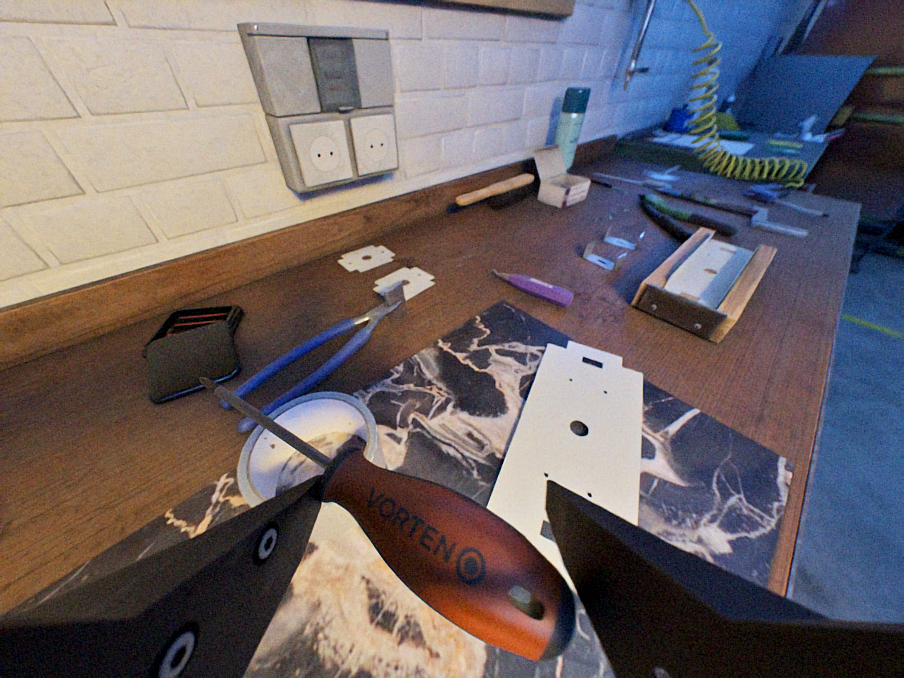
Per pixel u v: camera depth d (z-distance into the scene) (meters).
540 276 0.574
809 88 1.801
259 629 0.069
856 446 1.303
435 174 0.743
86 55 0.338
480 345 0.436
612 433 0.332
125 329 0.453
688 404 0.367
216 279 0.506
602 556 0.072
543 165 0.838
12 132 0.332
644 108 1.321
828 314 0.500
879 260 2.493
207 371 0.382
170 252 0.470
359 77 0.481
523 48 0.737
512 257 0.625
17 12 0.301
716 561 0.254
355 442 0.327
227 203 0.490
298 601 0.233
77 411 0.352
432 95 0.639
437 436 0.333
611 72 1.028
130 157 0.396
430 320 0.477
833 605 0.926
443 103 0.661
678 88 1.462
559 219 0.769
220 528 0.065
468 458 0.315
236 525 0.067
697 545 0.262
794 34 2.203
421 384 0.384
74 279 0.416
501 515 0.275
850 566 0.997
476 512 0.086
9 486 0.291
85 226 0.399
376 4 0.495
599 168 1.110
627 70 0.971
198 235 0.487
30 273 0.389
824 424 1.379
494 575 0.075
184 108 0.409
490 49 0.677
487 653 0.214
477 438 0.332
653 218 0.781
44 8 0.309
